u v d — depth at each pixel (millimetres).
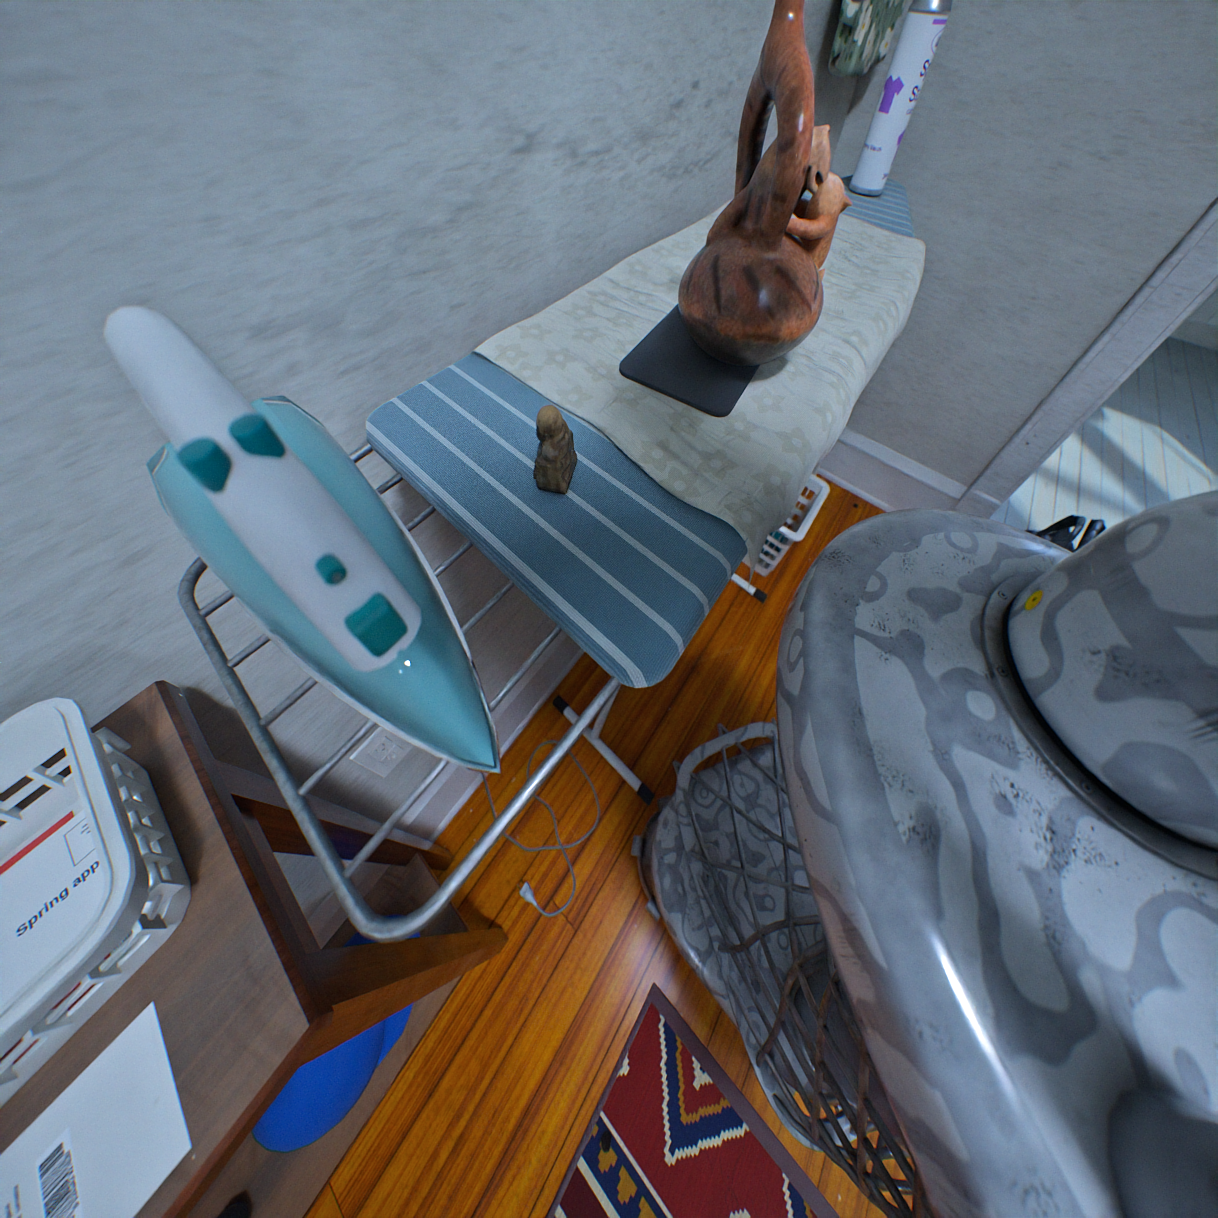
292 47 271
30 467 260
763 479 320
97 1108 220
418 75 331
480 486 314
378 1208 683
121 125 233
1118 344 989
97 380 267
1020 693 223
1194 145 801
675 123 590
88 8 211
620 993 834
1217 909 176
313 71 284
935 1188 169
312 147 300
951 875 181
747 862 736
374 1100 599
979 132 966
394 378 424
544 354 415
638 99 518
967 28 900
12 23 198
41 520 274
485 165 403
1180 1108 134
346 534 153
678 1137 730
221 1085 226
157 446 303
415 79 330
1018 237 1013
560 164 470
